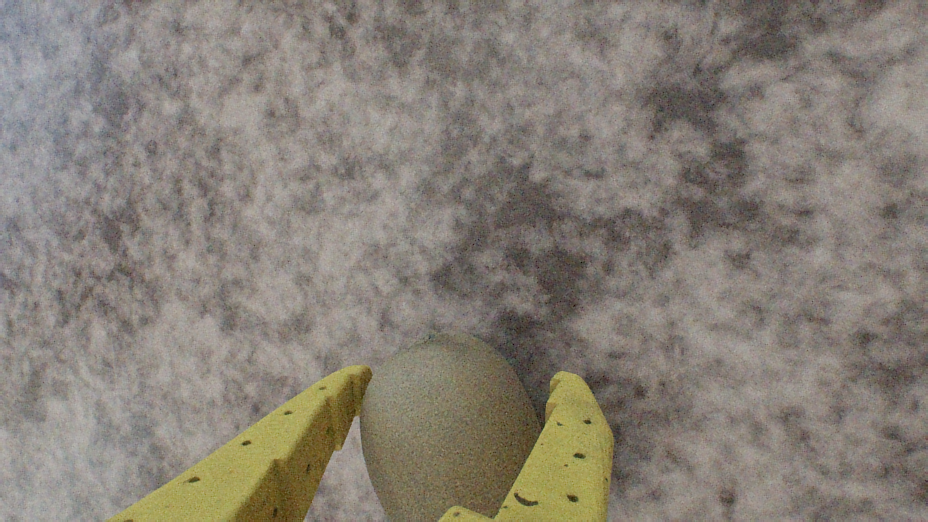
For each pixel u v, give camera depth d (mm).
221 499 69
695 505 118
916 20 100
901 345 103
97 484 190
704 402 116
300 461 84
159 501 69
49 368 197
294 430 86
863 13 103
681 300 117
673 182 117
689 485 118
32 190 196
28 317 200
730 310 114
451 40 134
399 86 140
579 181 124
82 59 183
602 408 124
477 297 135
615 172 121
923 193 101
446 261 137
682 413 118
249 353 162
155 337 176
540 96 126
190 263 169
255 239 159
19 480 206
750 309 112
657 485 121
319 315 152
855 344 106
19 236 200
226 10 159
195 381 171
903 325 103
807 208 108
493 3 130
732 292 113
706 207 115
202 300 168
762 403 112
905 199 102
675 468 119
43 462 201
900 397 104
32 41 192
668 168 117
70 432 194
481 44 131
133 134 176
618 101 120
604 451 80
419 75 138
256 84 157
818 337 108
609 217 122
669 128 117
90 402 189
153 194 174
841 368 107
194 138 166
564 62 124
